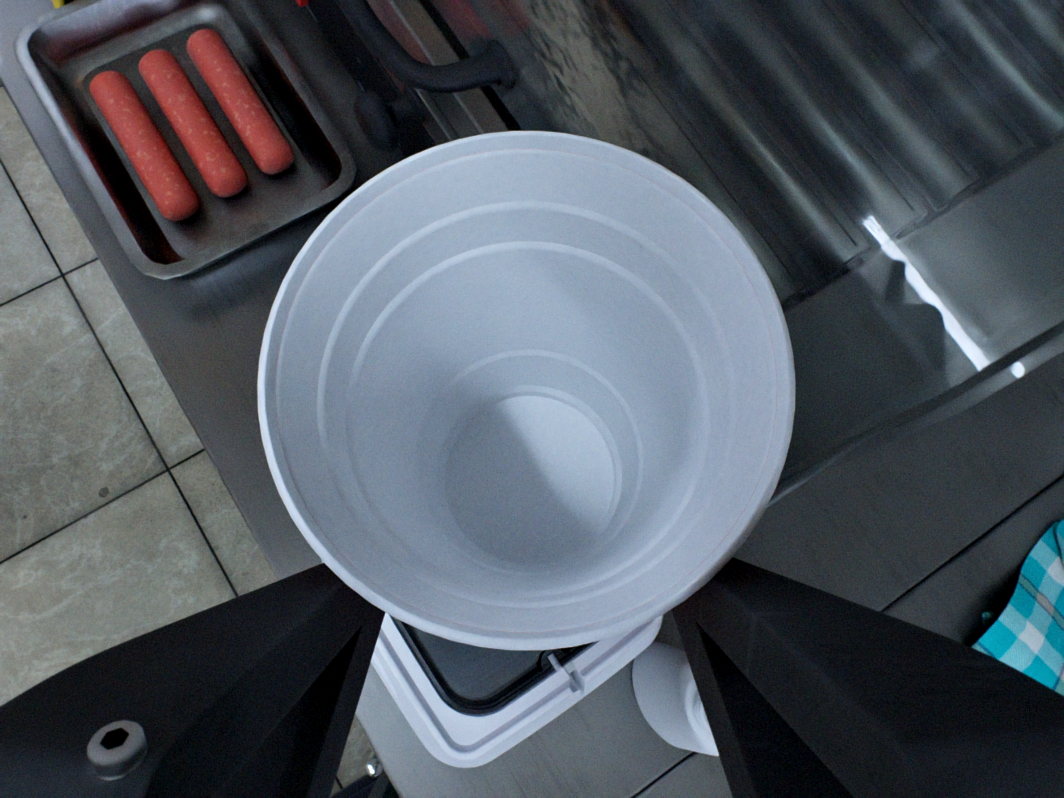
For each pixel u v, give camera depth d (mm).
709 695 121
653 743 471
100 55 560
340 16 493
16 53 520
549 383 222
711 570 113
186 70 565
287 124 559
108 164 534
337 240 130
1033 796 66
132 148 517
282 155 528
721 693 116
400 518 158
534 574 190
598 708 474
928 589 510
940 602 508
